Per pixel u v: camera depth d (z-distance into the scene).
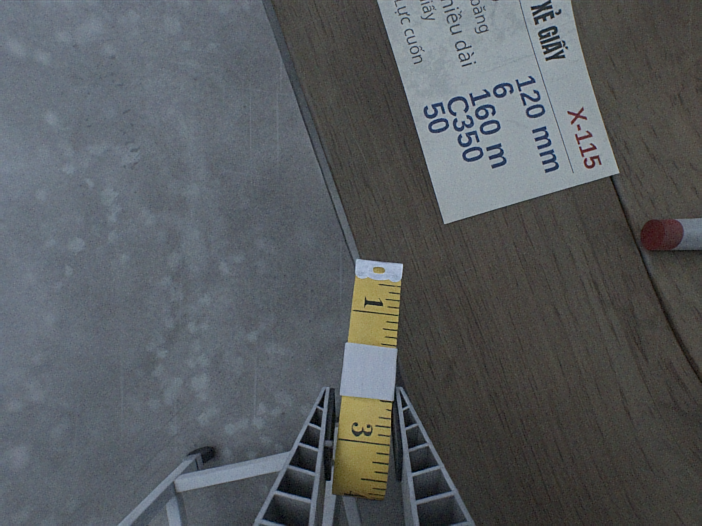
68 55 1.134
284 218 1.091
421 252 0.226
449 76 0.228
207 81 1.115
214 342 1.086
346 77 0.231
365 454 0.144
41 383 1.101
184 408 1.082
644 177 0.222
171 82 1.120
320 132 0.231
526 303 0.222
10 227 1.122
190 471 0.949
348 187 0.229
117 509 1.079
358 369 0.156
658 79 0.224
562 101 0.225
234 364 1.081
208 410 1.079
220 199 1.101
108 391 1.093
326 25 0.233
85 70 1.131
